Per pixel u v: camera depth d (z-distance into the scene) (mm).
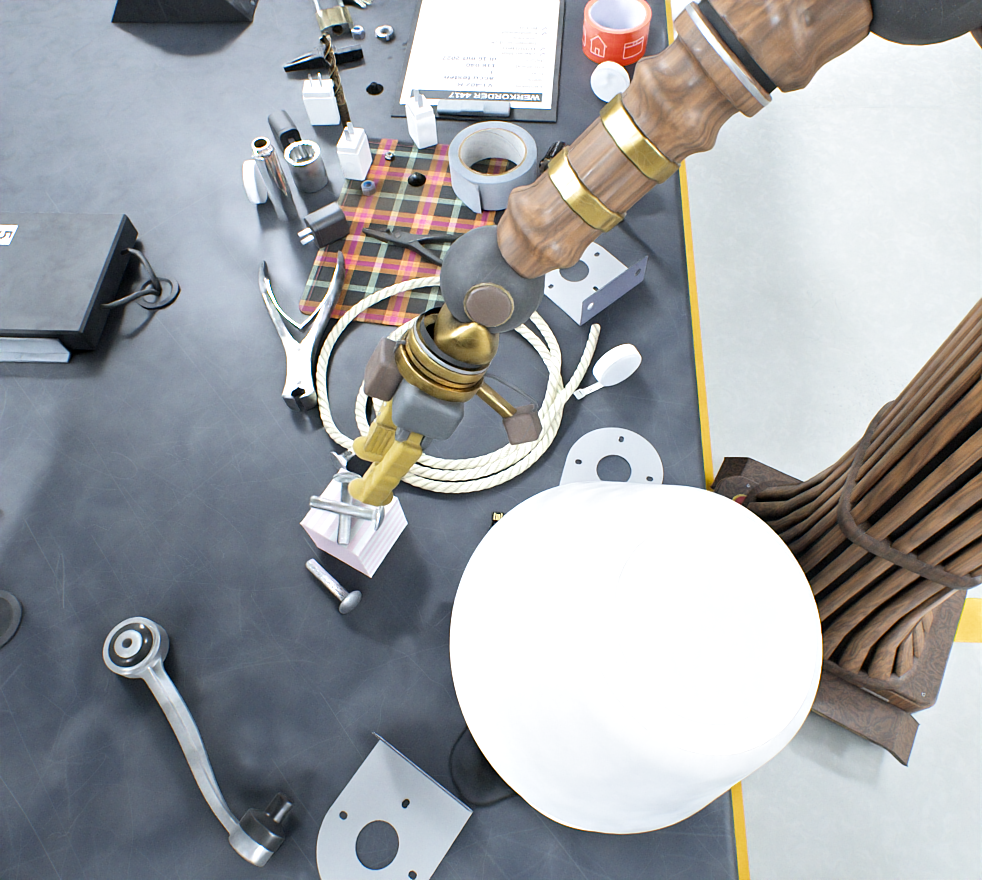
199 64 1104
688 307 872
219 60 1107
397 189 969
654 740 321
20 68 1112
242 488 777
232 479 782
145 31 1146
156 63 1108
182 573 735
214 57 1111
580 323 856
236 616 713
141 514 766
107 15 1168
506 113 1021
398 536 746
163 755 657
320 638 701
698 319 2084
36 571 740
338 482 699
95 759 657
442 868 610
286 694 678
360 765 648
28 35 1149
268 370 845
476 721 396
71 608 722
